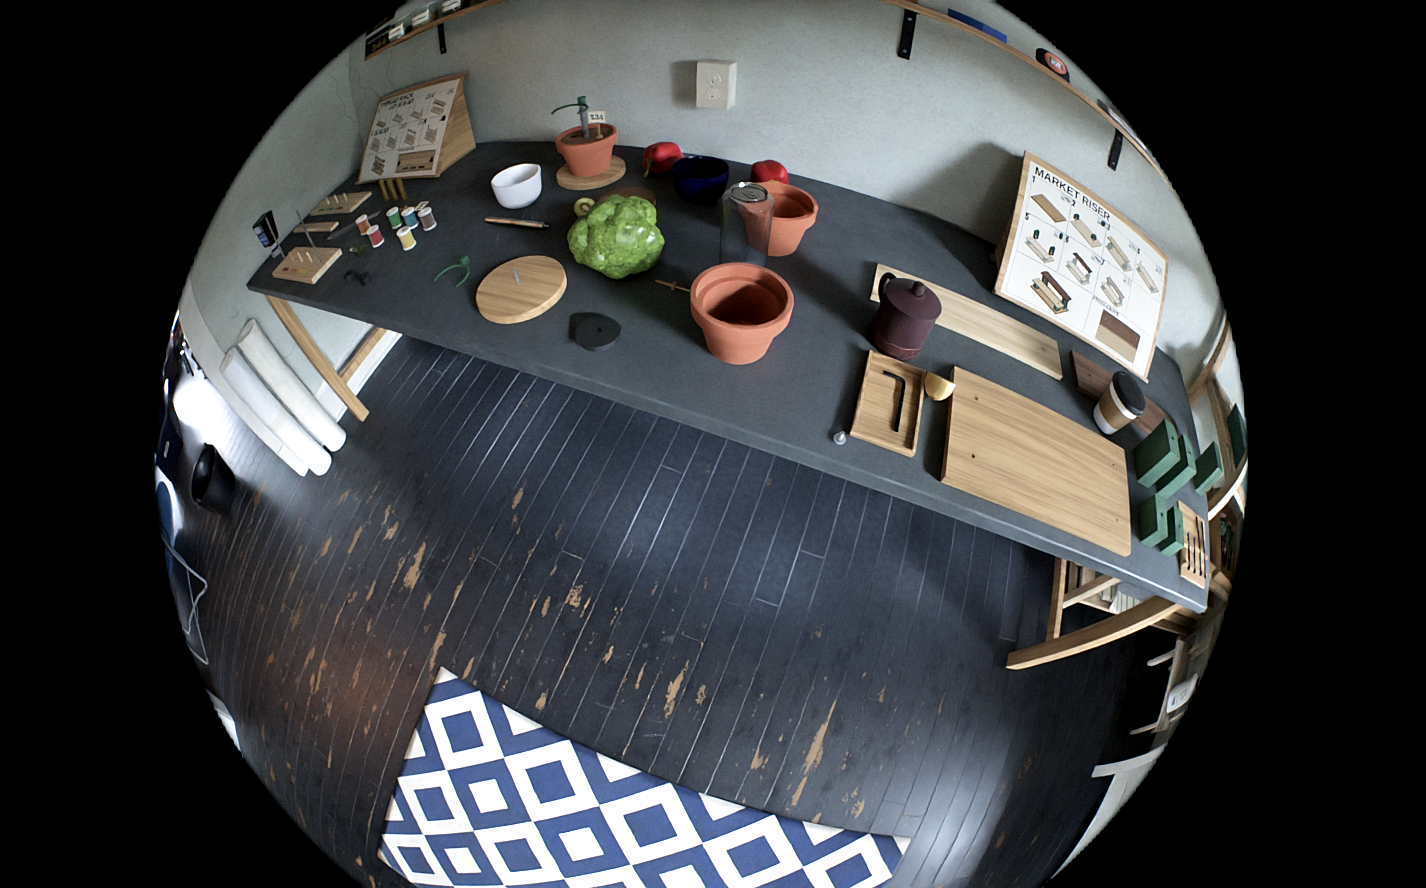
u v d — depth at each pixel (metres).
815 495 1.509
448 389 1.697
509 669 1.228
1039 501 0.544
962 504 0.559
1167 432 0.497
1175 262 0.551
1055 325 0.741
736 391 0.634
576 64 0.827
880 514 1.478
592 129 0.861
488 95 0.943
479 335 0.684
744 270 0.631
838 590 1.361
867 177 0.889
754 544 1.430
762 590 1.362
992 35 0.365
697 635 1.298
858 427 0.605
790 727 1.170
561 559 1.395
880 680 1.228
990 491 0.551
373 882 0.697
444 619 1.285
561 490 1.504
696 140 0.958
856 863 0.941
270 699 1.031
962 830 0.957
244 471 1.499
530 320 0.697
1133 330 0.657
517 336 0.681
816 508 1.487
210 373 0.861
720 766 1.117
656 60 0.784
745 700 1.209
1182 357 0.731
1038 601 1.317
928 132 0.728
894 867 0.918
